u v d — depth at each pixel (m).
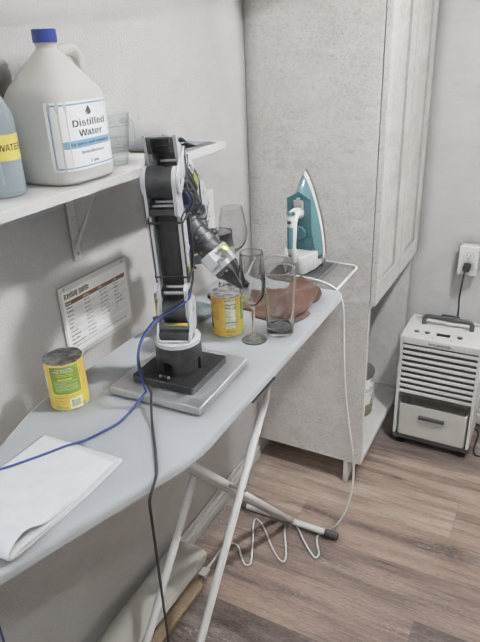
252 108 1.855
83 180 1.060
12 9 1.054
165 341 1.165
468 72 2.065
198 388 1.159
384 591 1.822
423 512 2.115
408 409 2.391
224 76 1.719
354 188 1.802
